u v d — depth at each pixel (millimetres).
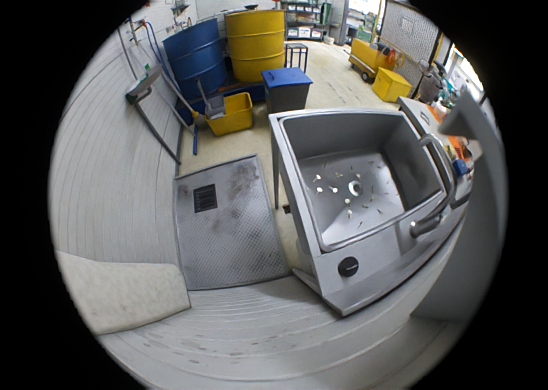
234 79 1485
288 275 1063
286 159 411
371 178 672
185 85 1180
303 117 470
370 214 615
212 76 1227
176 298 367
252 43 973
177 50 742
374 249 332
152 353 74
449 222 264
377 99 1848
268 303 438
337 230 597
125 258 477
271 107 1317
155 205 926
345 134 594
